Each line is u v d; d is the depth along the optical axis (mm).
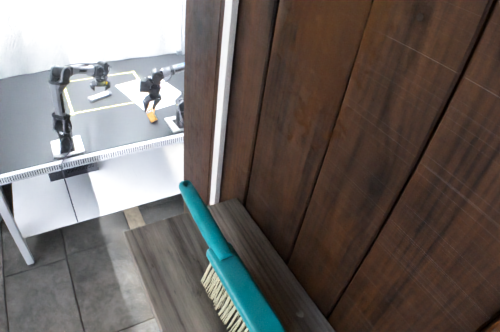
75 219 2085
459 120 225
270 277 478
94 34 2464
